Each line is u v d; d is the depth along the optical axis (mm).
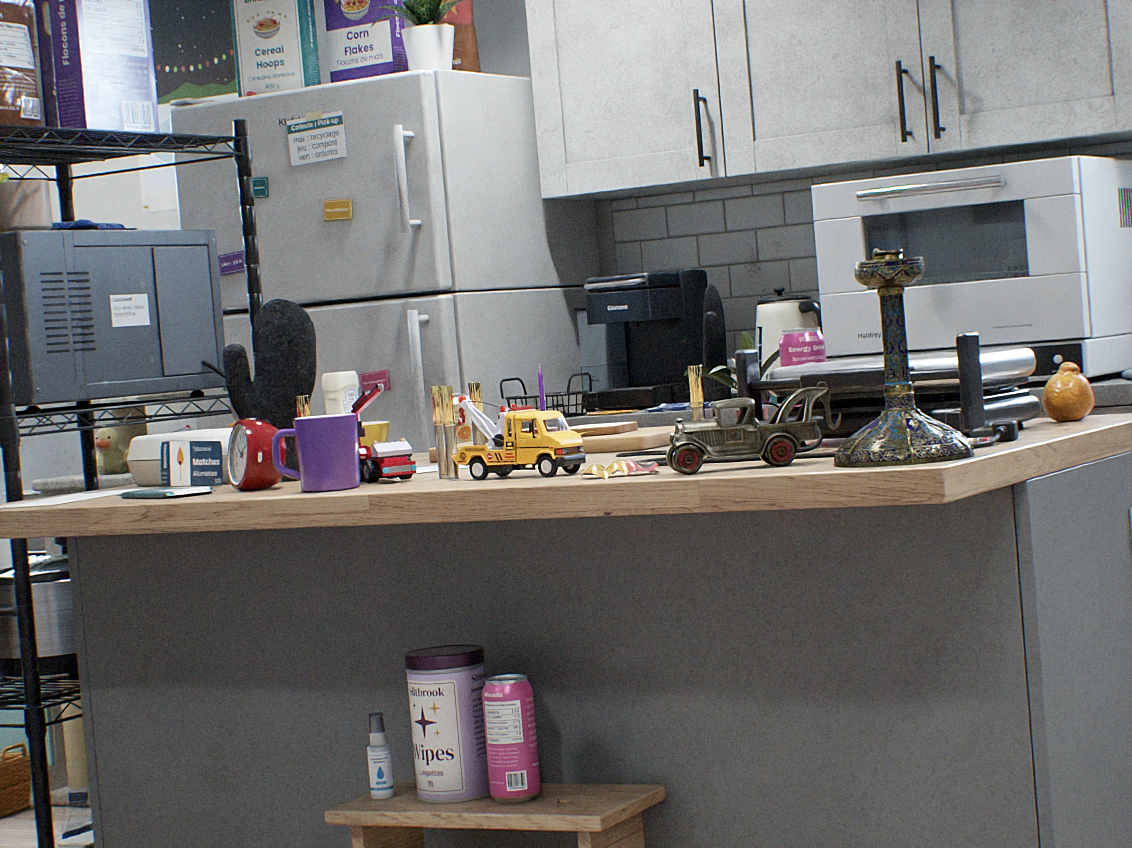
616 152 5291
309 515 2990
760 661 2979
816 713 2946
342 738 3315
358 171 5135
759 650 2979
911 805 2891
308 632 3331
